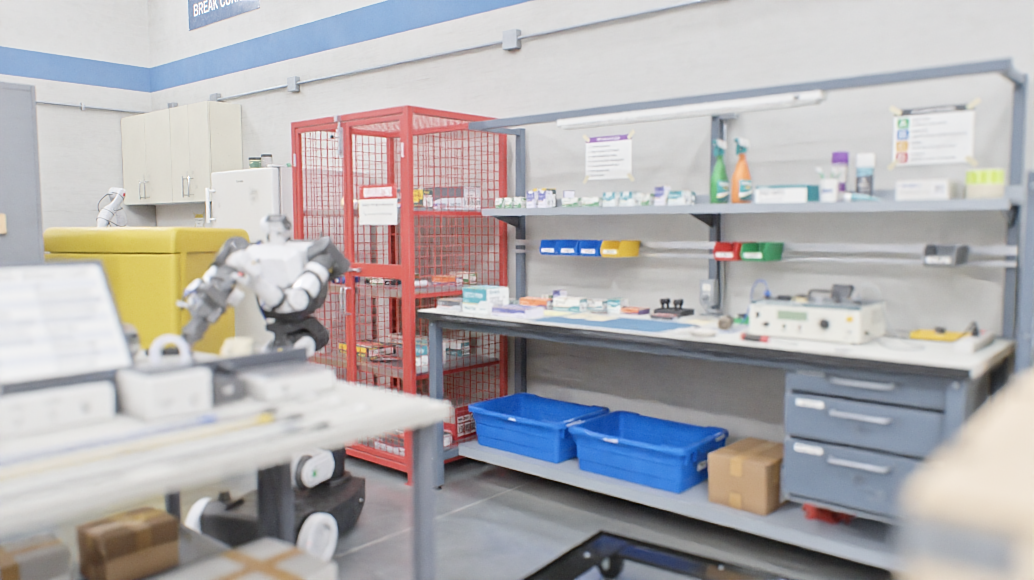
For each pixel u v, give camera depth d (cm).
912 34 307.7
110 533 248.1
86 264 207.8
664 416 391.1
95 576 248.1
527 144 437.4
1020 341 235.4
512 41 434.0
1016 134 281.8
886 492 257.3
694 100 323.8
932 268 308.2
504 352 450.5
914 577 61.7
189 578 198.3
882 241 319.5
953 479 65.1
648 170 388.3
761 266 353.5
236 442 167.9
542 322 339.1
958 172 300.3
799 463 275.7
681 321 341.5
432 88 483.8
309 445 171.6
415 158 497.7
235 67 628.2
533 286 441.0
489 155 456.5
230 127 620.1
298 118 577.0
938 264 283.2
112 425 182.5
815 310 281.2
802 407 273.7
